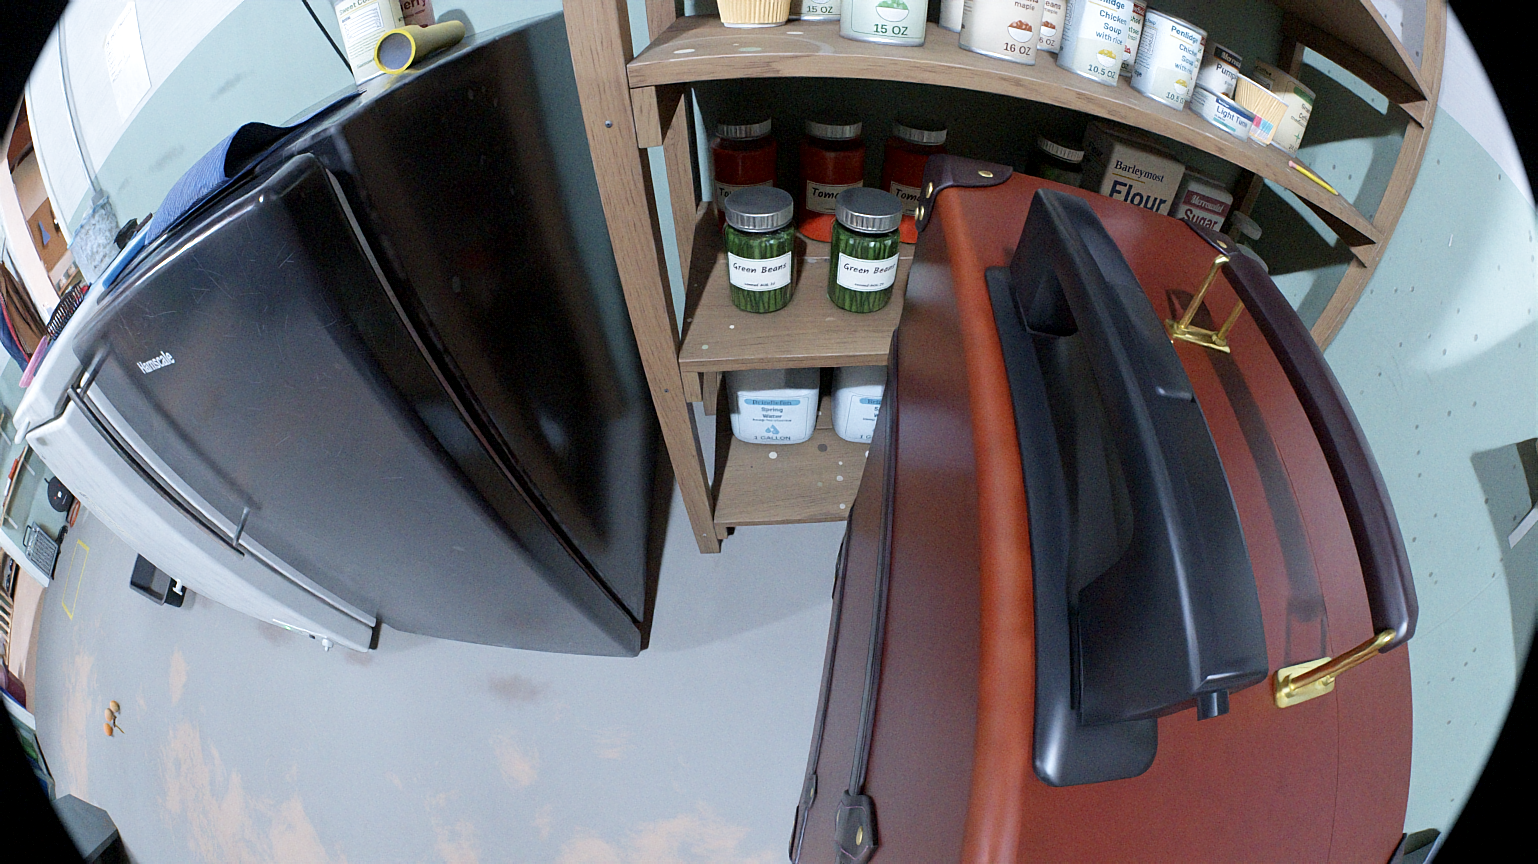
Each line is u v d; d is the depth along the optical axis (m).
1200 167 0.625
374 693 0.691
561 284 0.508
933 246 0.275
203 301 0.154
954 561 0.160
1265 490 0.127
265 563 0.503
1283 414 0.150
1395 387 0.339
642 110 0.311
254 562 0.477
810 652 0.785
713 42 0.323
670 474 1.018
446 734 0.664
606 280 0.678
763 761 0.669
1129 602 0.081
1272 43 0.361
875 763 0.204
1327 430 0.088
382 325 0.225
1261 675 0.050
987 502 0.141
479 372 0.339
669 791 0.637
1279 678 0.081
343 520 0.359
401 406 0.246
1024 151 0.669
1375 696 0.058
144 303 0.138
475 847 0.535
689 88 0.605
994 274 0.201
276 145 0.173
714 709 0.726
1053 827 0.077
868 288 0.519
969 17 0.314
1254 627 0.054
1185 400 0.088
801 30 0.365
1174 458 0.079
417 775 0.604
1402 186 0.202
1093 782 0.080
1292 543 0.111
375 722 0.654
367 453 0.273
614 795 0.628
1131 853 0.066
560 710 0.716
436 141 0.255
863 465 0.865
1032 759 0.089
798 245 0.650
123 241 0.323
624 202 0.369
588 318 0.601
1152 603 0.073
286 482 0.307
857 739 0.248
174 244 0.128
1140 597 0.078
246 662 0.664
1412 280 0.261
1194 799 0.070
